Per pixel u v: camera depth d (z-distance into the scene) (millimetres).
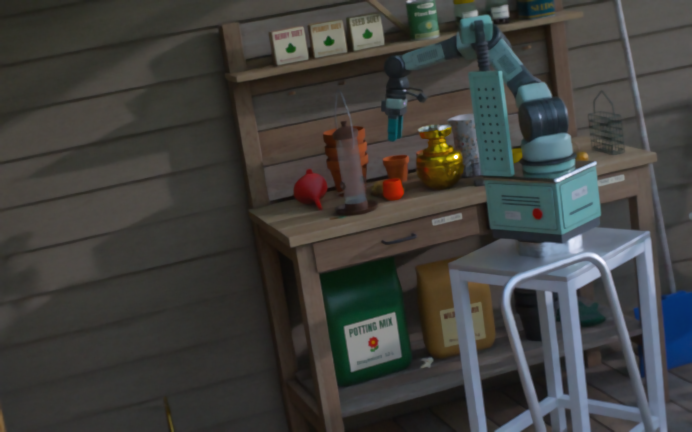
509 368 4076
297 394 4184
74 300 4100
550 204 3401
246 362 4331
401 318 4140
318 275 3769
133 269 4139
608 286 2945
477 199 3871
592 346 4165
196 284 4222
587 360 4696
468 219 3887
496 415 4414
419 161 3986
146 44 4026
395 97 3882
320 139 4238
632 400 4349
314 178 4029
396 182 3937
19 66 3909
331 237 3738
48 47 3919
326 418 3864
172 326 4224
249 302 4299
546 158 3428
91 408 4179
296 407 4344
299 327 4377
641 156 4035
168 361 4245
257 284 4289
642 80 4642
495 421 4365
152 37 4030
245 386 4351
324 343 3815
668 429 4073
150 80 4043
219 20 4080
